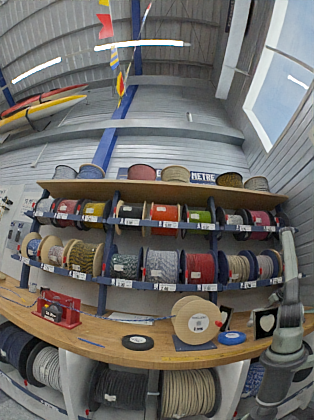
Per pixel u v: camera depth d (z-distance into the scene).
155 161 1.880
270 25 0.502
